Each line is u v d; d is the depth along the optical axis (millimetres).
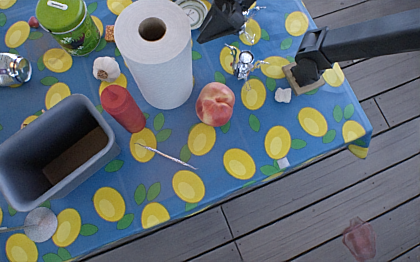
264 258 1259
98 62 614
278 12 730
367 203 1339
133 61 431
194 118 647
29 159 543
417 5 1662
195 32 705
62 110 507
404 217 1325
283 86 676
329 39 516
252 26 716
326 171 1372
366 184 1363
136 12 450
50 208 584
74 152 613
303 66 571
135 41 437
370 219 1338
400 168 1390
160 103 609
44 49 678
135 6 453
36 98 645
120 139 628
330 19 1602
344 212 1324
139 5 454
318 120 657
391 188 1362
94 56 678
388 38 422
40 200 458
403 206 1339
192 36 702
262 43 704
